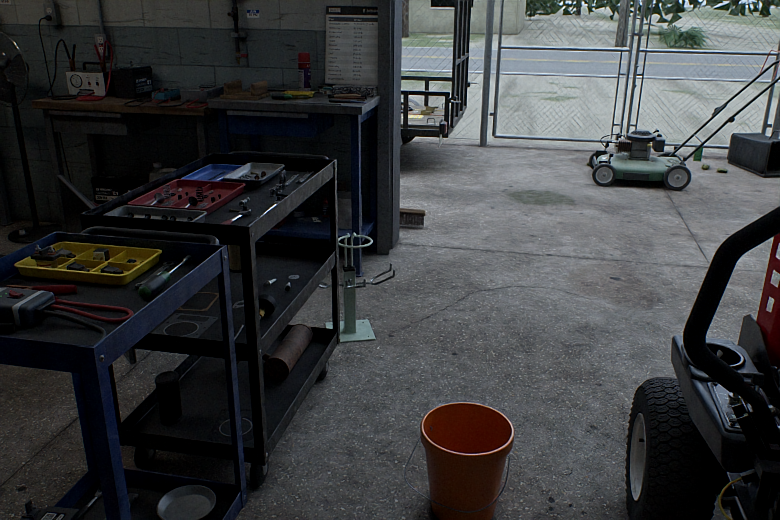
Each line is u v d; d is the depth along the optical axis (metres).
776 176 5.925
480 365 2.860
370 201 4.017
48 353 1.186
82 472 2.197
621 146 5.593
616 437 2.402
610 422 2.486
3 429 2.408
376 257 4.023
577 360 2.908
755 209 5.022
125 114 3.752
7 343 1.197
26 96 4.291
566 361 2.899
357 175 3.557
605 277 3.773
